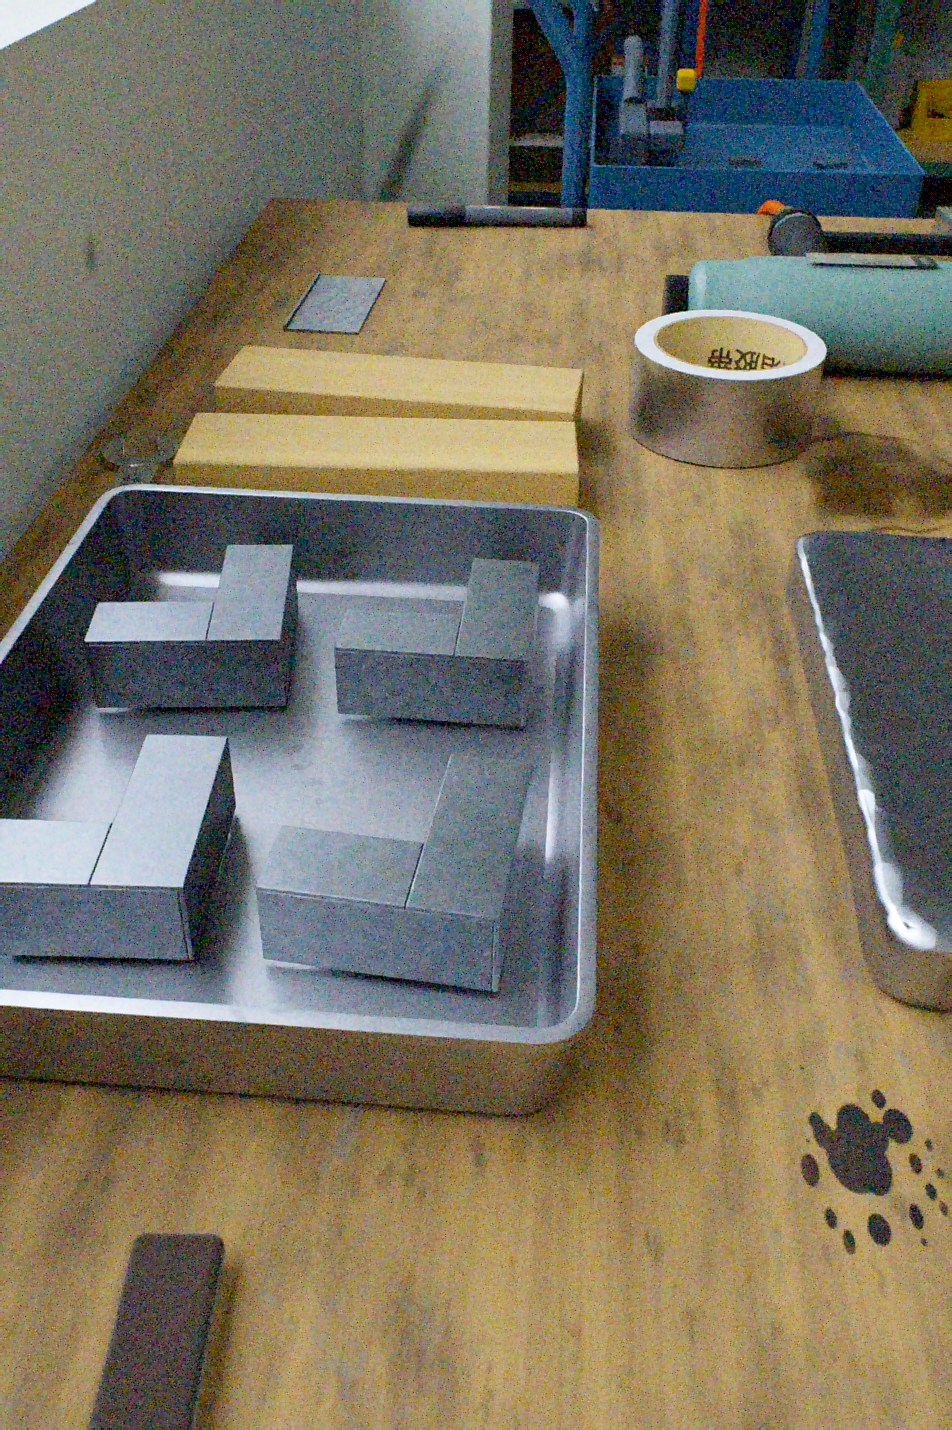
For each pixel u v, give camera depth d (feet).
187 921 1.325
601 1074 1.264
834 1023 1.319
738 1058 1.282
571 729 1.638
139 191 2.798
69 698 1.731
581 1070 1.268
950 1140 1.210
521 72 8.241
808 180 3.870
